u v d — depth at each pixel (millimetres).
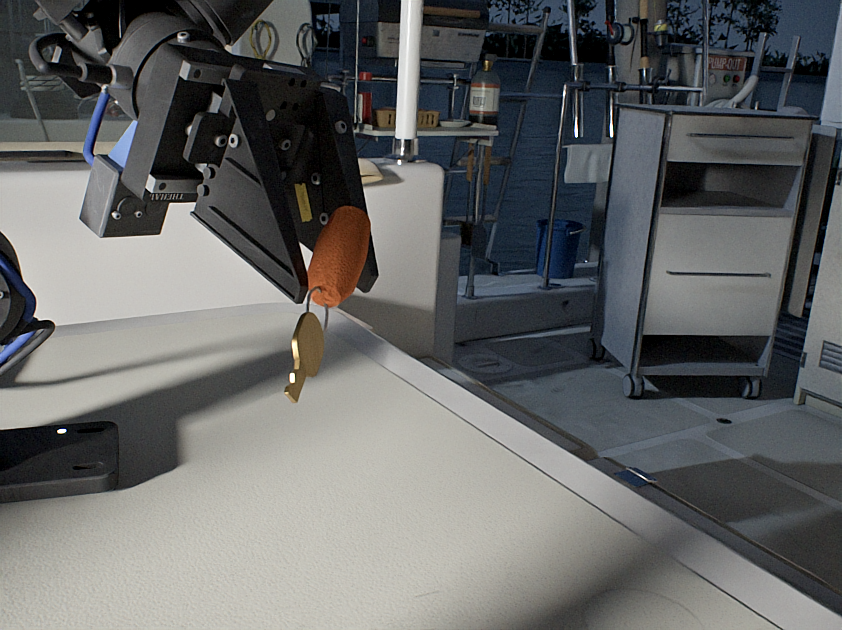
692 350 2660
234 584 388
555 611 380
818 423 2426
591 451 1165
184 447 521
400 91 1415
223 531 431
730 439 2289
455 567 409
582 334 3147
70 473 454
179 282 1234
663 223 2360
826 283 2415
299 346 328
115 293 1190
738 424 2391
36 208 1105
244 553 412
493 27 2859
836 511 1927
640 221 2456
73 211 1131
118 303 1196
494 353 2891
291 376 323
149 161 378
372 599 382
